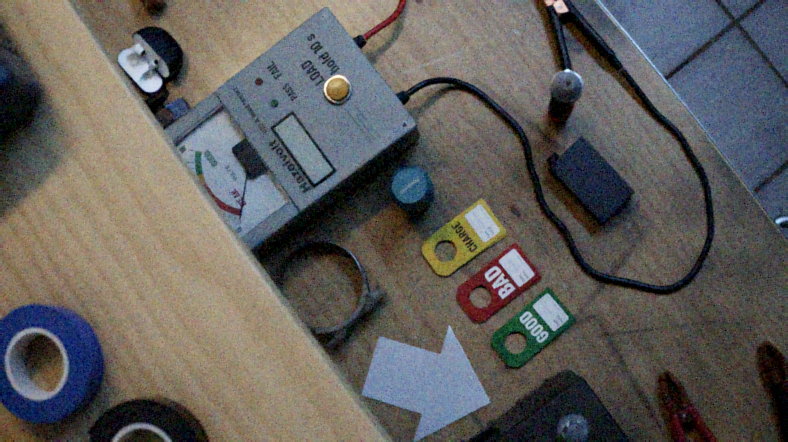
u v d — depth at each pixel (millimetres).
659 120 1016
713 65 1904
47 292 497
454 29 1055
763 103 1885
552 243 1022
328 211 1052
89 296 494
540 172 1030
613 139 1024
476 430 1013
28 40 511
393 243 1041
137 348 488
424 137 1048
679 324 998
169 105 1052
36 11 512
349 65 984
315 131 982
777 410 977
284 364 479
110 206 496
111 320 491
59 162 502
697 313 997
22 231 501
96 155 500
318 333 1014
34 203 502
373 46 1063
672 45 1917
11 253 501
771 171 1871
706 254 996
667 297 1002
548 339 1009
